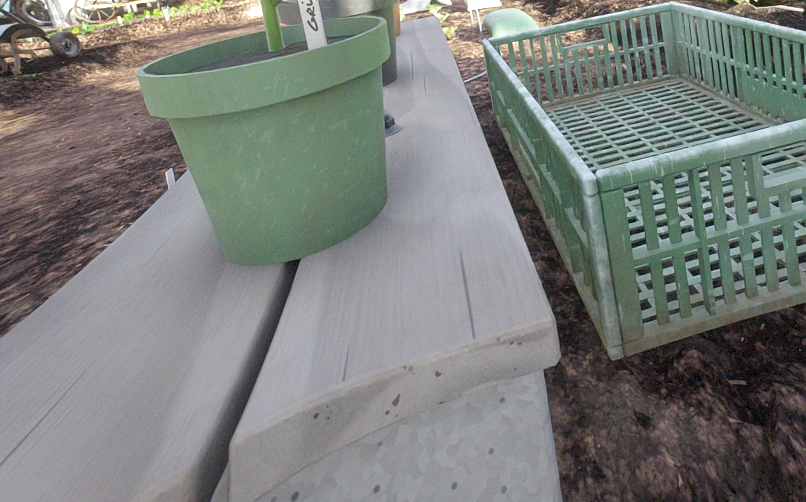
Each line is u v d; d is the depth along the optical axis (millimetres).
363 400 199
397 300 237
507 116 830
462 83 560
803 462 393
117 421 214
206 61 338
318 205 280
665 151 775
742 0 1638
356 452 243
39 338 273
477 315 220
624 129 874
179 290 274
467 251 264
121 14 8361
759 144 445
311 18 291
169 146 1525
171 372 225
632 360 479
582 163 443
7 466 218
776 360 473
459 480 254
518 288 232
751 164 449
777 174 669
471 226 286
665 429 412
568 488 380
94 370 241
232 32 3946
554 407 425
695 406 425
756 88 835
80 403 229
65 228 1137
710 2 1694
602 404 416
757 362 474
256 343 231
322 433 197
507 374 210
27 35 2853
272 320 250
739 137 446
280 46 317
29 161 1638
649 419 411
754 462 396
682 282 454
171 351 236
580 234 481
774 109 801
